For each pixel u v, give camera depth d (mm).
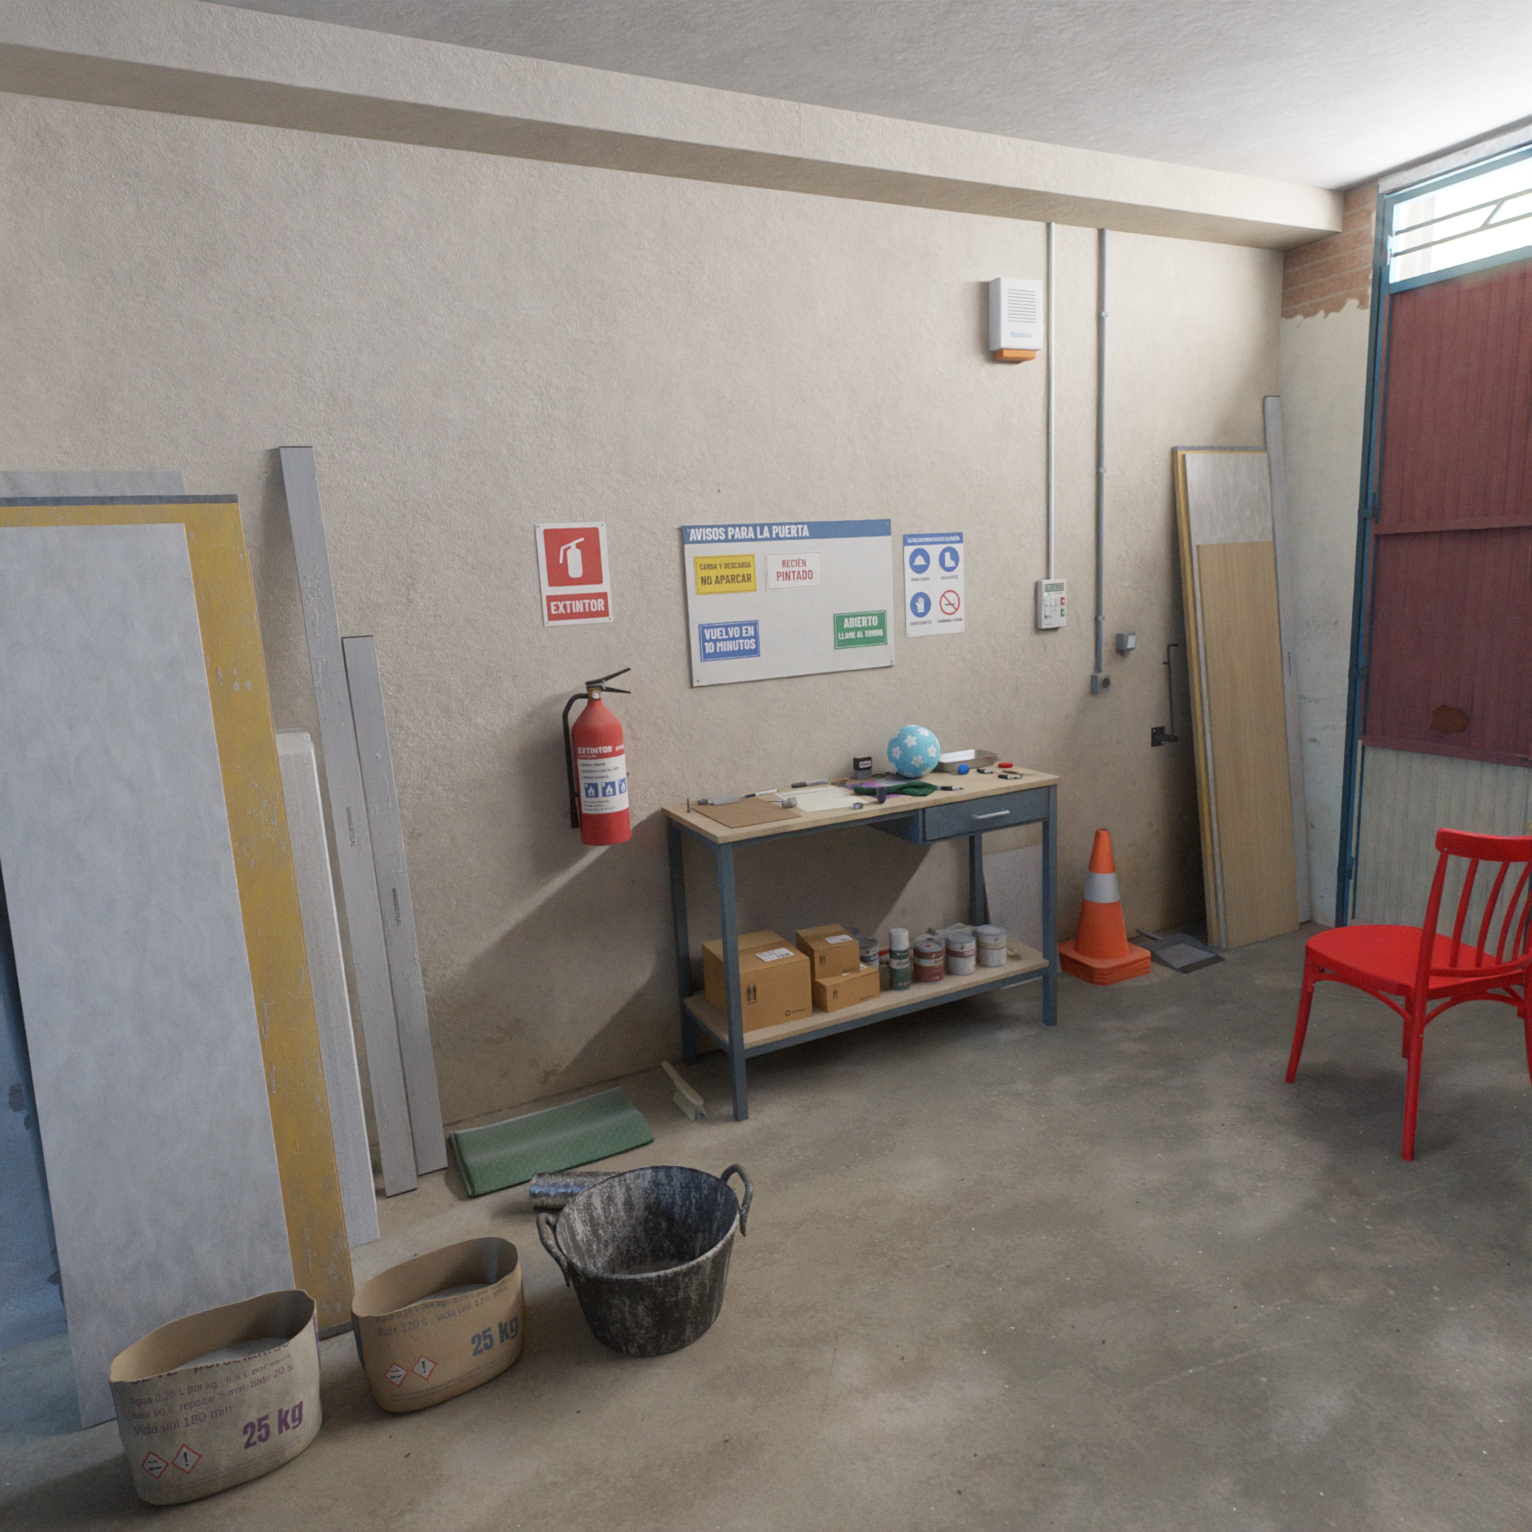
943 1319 2216
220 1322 2008
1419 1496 1760
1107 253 3739
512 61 2541
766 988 3091
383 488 2783
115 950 2109
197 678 2197
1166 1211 2537
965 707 3759
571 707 3104
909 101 2912
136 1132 2108
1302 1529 1711
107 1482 1924
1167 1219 2507
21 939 2044
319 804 2384
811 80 2754
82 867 2093
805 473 3334
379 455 2766
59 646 2096
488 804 3036
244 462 2630
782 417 3269
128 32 2203
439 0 2289
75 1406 2109
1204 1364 2061
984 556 3697
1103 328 3756
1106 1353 2101
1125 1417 1945
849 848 3625
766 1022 3110
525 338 2888
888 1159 2815
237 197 2540
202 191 2507
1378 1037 3358
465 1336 2063
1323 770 4261
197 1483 1847
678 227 3033
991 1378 2052
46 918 2063
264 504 2663
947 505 3594
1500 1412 1918
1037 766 3954
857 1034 3566
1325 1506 1749
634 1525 1778
